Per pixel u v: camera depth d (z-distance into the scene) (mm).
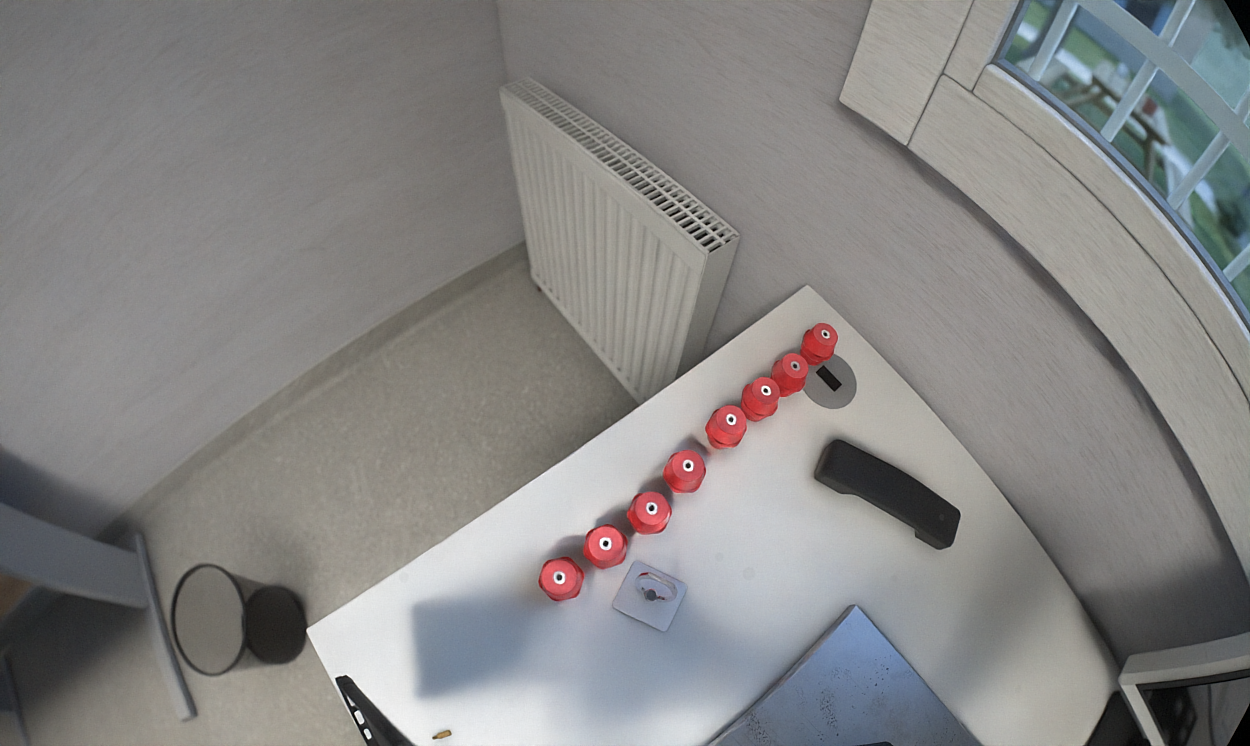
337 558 1092
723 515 453
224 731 821
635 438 491
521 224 1411
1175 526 241
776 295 683
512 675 380
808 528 444
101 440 823
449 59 864
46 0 227
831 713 344
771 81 466
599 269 926
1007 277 353
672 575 426
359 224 1038
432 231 1210
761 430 495
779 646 390
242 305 950
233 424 1164
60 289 552
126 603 844
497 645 393
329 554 1096
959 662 364
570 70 773
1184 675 156
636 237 737
